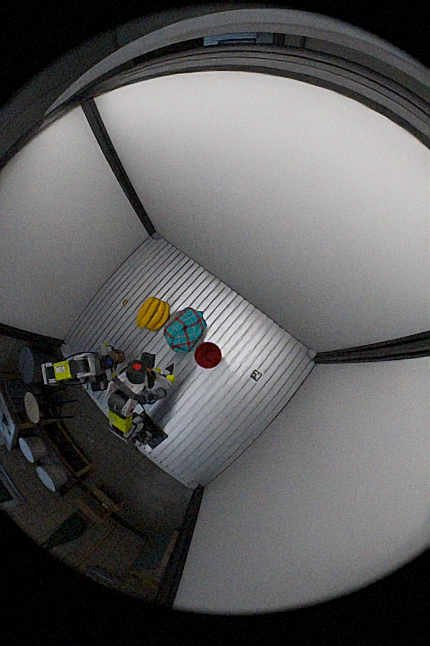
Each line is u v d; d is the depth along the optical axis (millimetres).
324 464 317
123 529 903
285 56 61
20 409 885
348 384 502
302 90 113
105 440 1469
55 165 332
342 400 469
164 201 635
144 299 975
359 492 173
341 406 451
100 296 981
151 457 738
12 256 374
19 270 436
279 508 278
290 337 929
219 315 950
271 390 848
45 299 645
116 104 240
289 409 754
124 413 406
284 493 322
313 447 409
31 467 705
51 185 376
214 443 773
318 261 388
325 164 199
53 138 239
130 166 536
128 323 928
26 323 575
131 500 1240
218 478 689
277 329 940
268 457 552
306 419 567
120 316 937
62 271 670
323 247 344
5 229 287
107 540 563
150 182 565
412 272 221
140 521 1124
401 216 175
